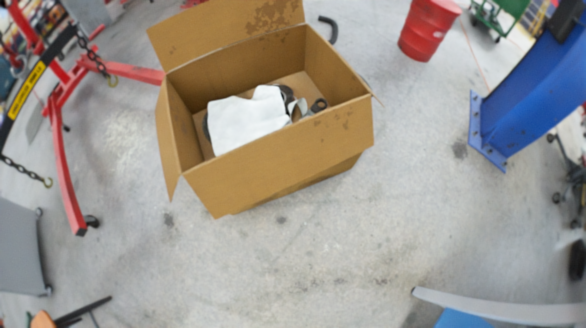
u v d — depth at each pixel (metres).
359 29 1.290
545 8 1.287
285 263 0.753
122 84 1.117
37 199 0.760
